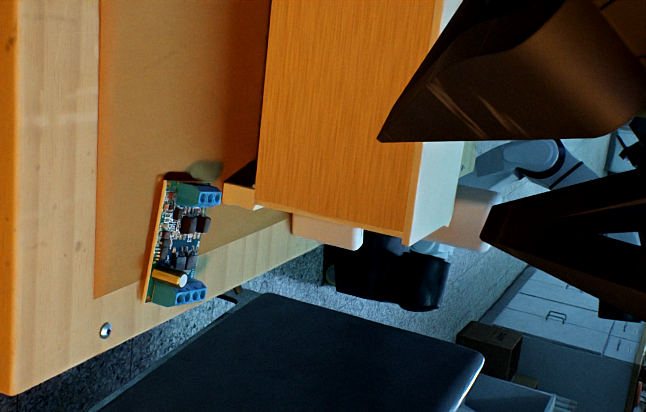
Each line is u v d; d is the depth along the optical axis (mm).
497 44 109
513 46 104
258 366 1223
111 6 247
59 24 231
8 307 238
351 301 2771
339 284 2435
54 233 245
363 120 294
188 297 297
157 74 274
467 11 151
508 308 4897
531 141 2327
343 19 291
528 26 105
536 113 116
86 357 271
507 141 4517
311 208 309
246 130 335
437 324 3910
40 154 234
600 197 177
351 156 298
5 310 239
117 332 283
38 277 243
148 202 284
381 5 284
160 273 287
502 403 4196
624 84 106
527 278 5716
